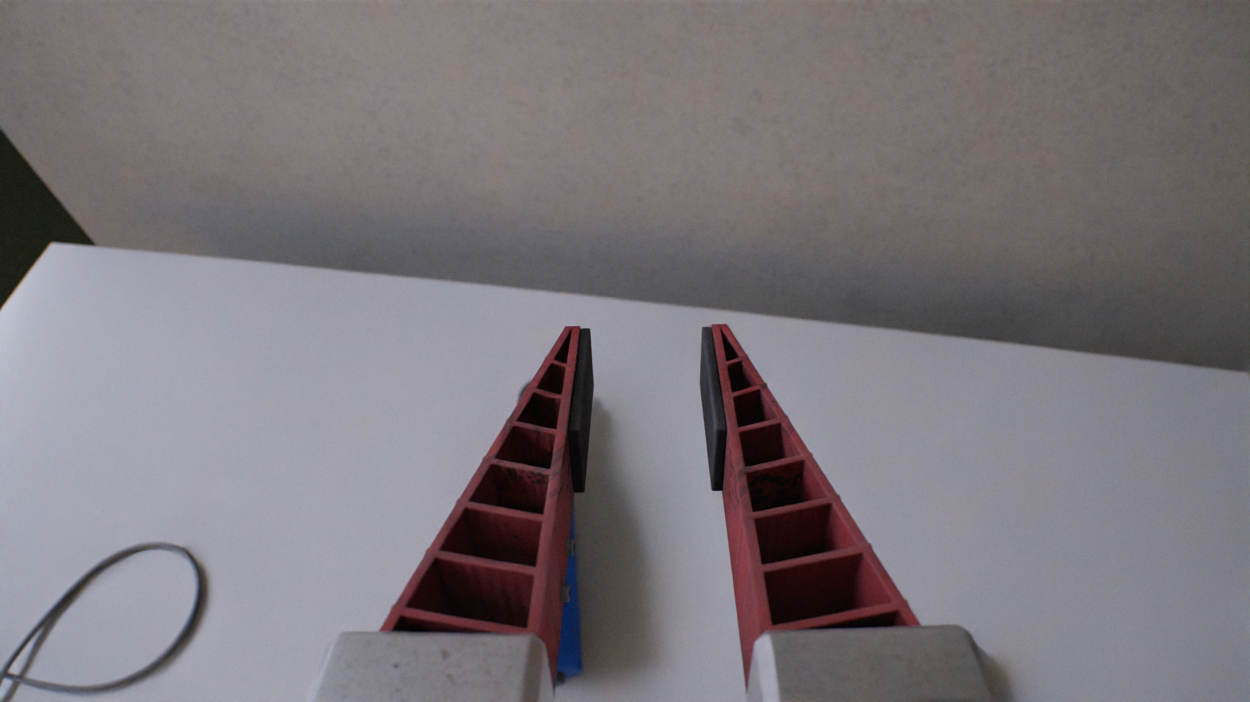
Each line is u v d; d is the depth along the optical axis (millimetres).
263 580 487
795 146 597
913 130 566
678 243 714
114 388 579
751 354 592
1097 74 499
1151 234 612
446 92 599
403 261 796
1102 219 608
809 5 494
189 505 519
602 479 530
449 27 547
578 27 534
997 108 537
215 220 779
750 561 93
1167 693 436
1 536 503
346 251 795
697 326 609
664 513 515
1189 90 494
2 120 684
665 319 613
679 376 581
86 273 654
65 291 642
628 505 518
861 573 95
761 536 102
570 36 541
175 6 554
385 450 545
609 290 790
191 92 629
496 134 630
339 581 487
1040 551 493
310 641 464
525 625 99
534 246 747
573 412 122
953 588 480
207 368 589
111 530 507
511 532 103
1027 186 593
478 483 107
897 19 492
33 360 596
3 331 616
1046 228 628
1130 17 459
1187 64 478
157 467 537
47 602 475
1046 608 471
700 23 518
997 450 539
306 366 590
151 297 635
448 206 714
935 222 643
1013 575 484
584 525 510
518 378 581
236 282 643
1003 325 745
